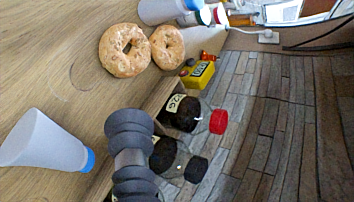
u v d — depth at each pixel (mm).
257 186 250
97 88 227
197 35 409
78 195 214
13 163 104
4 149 116
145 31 277
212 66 344
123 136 61
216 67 517
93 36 205
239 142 331
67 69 186
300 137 258
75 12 173
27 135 112
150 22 264
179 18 325
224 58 529
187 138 404
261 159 280
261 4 2228
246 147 315
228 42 572
